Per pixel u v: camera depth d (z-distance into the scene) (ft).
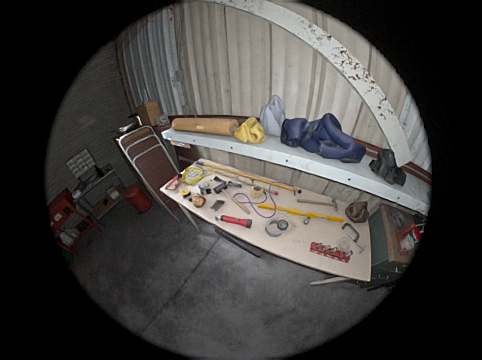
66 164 2.771
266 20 1.076
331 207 2.509
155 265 3.566
